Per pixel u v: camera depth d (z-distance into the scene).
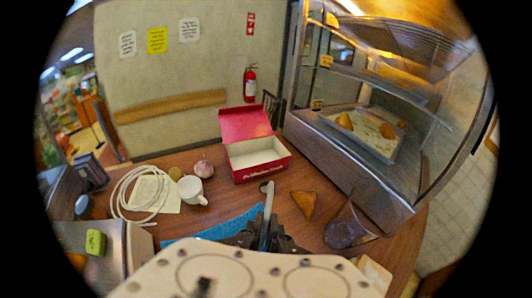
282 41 1.526
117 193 0.218
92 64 3.040
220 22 1.064
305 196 0.281
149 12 0.613
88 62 2.716
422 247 0.353
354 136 0.321
